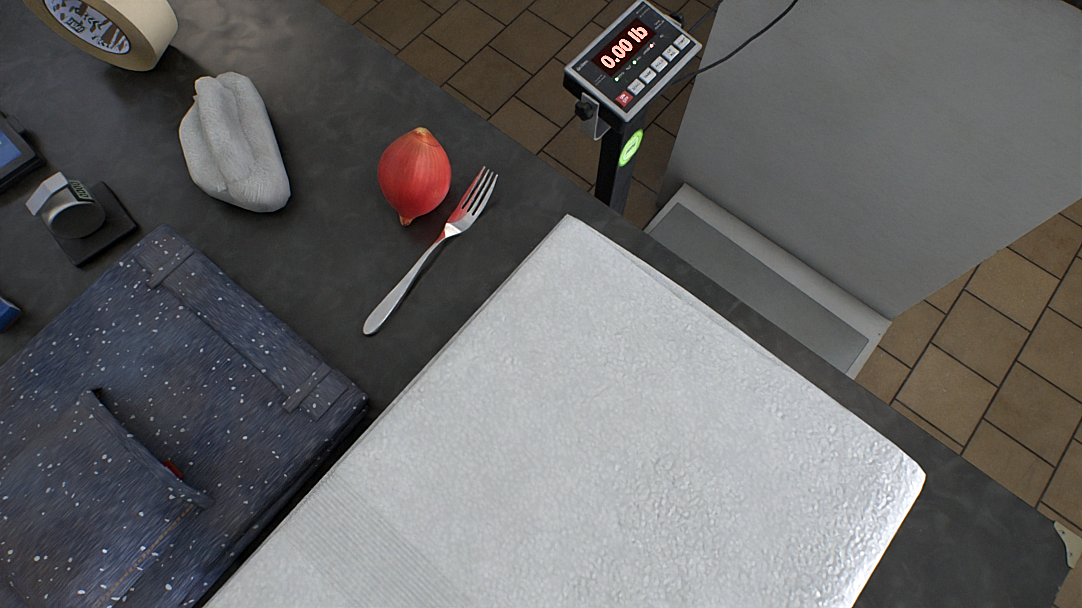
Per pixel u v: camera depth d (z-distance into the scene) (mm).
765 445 324
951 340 1708
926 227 1235
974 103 983
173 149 662
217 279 561
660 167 1906
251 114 627
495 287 606
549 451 322
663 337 345
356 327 591
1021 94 926
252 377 530
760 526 310
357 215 634
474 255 618
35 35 717
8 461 504
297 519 312
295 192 643
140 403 522
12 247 620
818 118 1211
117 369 532
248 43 714
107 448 474
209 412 519
